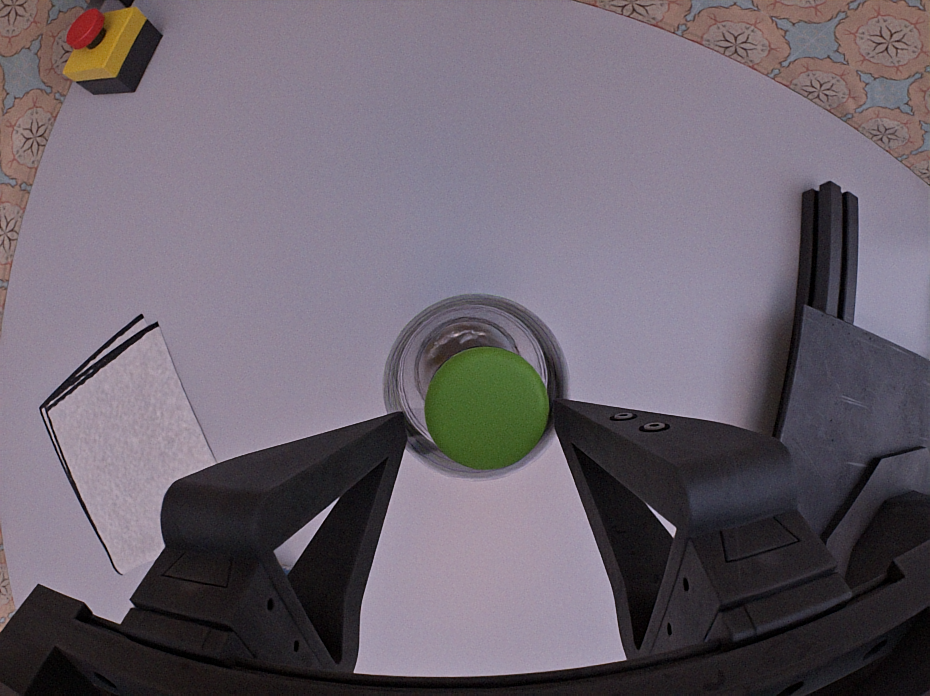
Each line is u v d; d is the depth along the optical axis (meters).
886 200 0.312
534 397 0.099
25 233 0.297
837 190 0.269
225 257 0.301
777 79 0.307
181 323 0.300
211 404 0.300
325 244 0.302
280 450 0.085
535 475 0.304
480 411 0.099
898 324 0.311
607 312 0.305
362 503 0.103
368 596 0.301
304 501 0.070
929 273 0.313
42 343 0.297
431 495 0.302
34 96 0.256
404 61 0.304
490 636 0.302
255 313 0.301
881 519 0.243
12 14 0.181
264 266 0.301
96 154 0.299
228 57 0.301
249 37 0.302
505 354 0.100
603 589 0.304
